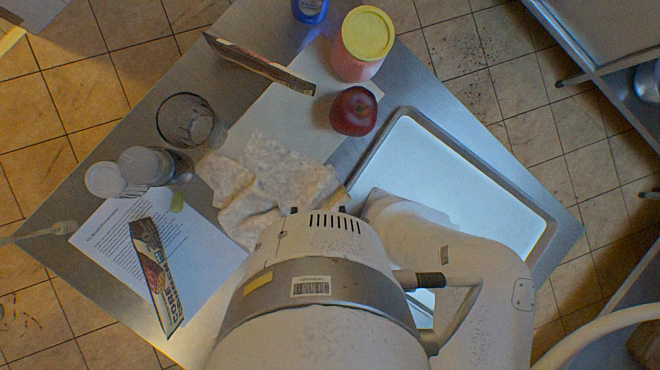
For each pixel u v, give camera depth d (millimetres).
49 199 427
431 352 101
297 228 132
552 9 1238
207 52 448
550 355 91
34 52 1193
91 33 1218
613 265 1582
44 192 1215
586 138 1535
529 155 1495
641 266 1337
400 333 78
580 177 1538
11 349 1219
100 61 1226
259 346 69
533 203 508
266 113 460
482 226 514
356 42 372
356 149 483
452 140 483
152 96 440
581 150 1533
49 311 1233
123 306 445
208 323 462
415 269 303
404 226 367
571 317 1559
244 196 419
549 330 1545
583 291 1564
